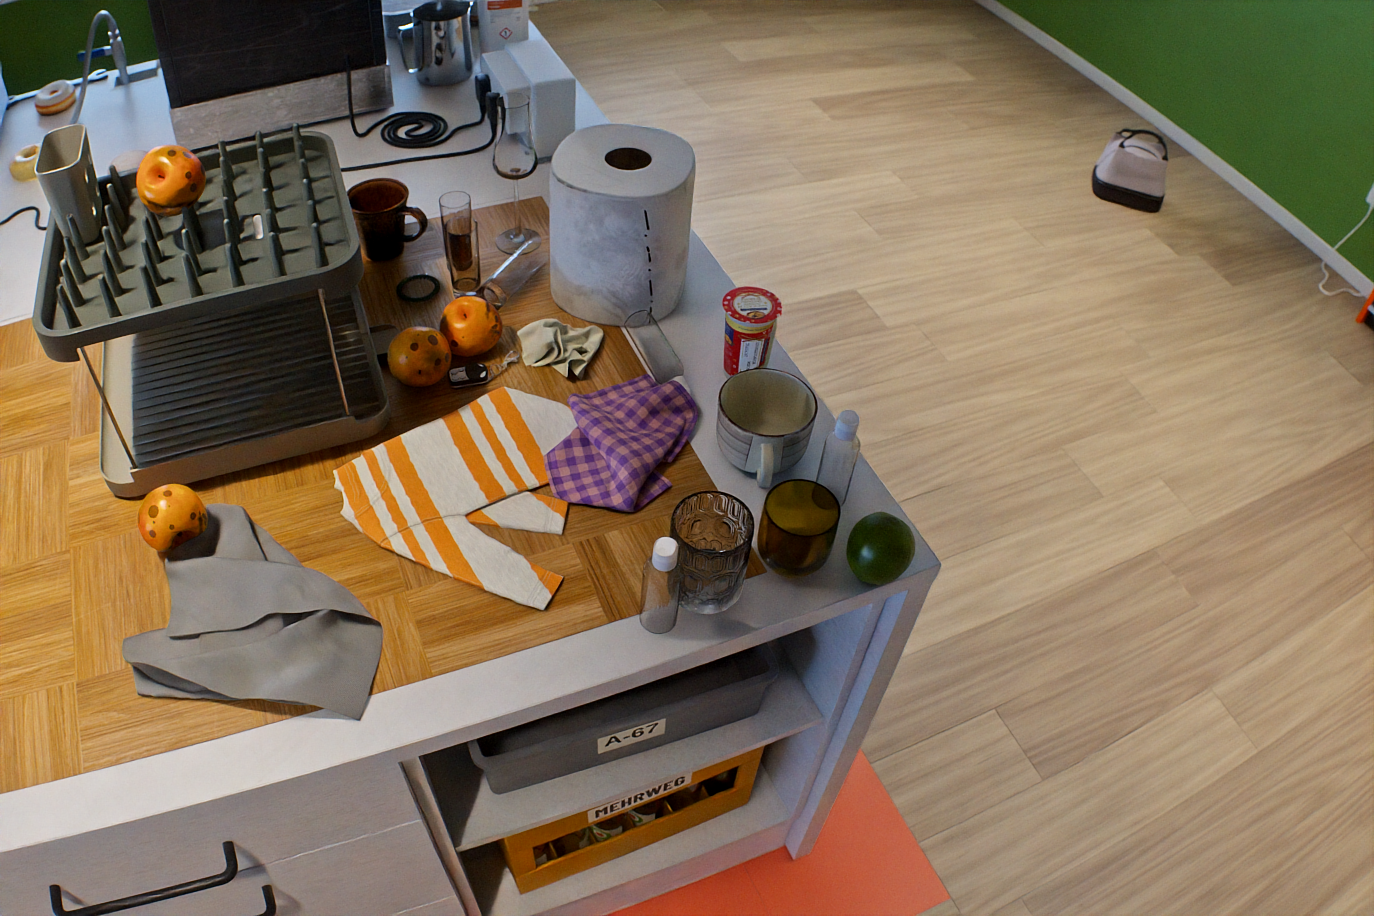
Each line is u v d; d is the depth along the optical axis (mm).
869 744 1887
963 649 2055
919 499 2342
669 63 3854
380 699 911
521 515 1074
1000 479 2406
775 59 3955
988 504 2346
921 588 1102
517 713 921
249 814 870
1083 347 2795
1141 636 2100
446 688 927
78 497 1038
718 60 3906
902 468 2408
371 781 915
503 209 1484
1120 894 1674
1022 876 1700
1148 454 2507
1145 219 3342
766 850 1712
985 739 1905
